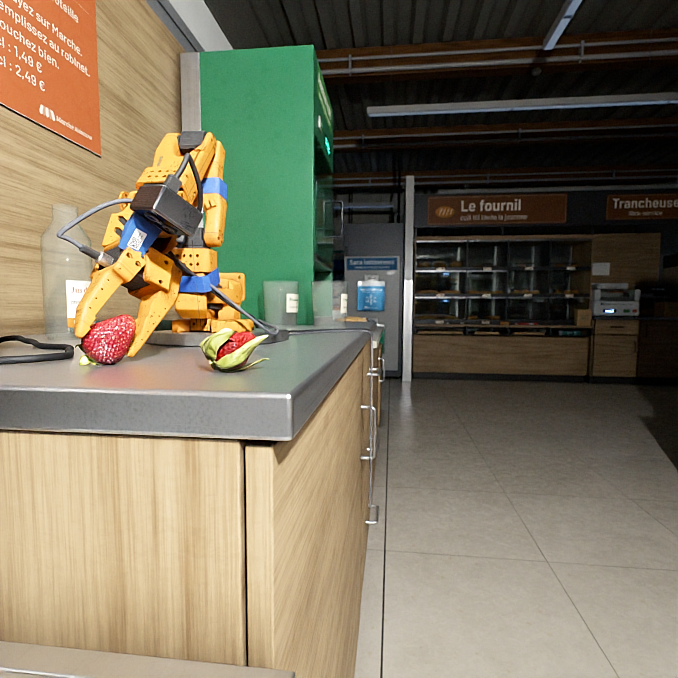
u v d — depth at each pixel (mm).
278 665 286
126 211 428
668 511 1980
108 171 965
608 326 5309
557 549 1660
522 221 5343
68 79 836
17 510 284
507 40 4511
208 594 273
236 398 255
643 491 2197
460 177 8759
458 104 4423
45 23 779
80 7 865
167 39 1206
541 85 5647
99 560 280
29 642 291
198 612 274
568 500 2088
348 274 5627
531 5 4165
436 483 2283
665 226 8656
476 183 8734
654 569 1535
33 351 479
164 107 1196
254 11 4128
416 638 1207
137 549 276
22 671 247
